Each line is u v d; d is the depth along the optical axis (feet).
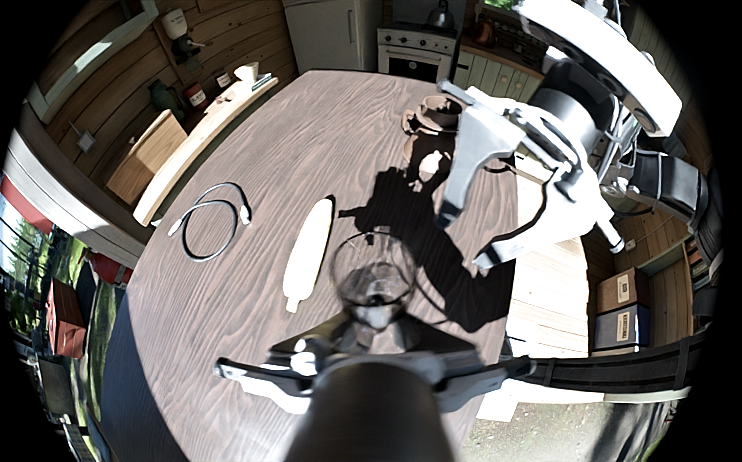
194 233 1.282
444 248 1.140
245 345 0.948
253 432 0.723
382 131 1.614
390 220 1.237
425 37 2.938
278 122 1.790
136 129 1.625
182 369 0.857
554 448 1.679
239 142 1.708
